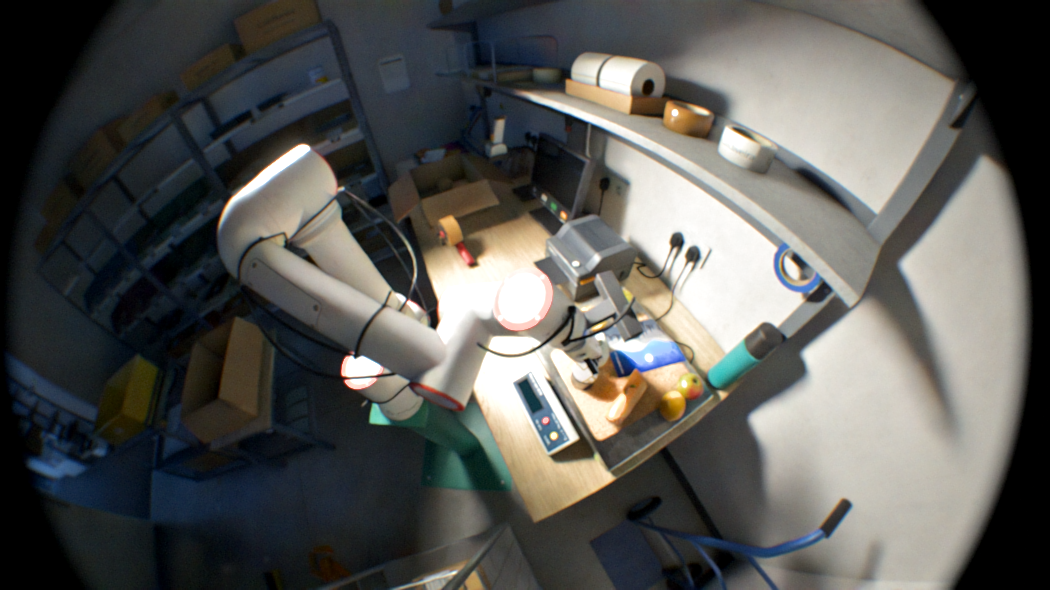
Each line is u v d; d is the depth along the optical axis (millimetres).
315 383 1733
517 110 1326
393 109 1824
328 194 392
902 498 193
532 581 915
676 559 993
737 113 415
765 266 525
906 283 208
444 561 979
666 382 618
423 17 1328
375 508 1252
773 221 248
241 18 571
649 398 600
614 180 921
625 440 554
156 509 932
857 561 266
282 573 938
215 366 1070
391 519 1219
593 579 999
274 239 318
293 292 281
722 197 540
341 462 1405
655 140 374
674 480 1249
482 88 1403
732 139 315
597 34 609
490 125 1769
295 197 328
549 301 306
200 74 660
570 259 823
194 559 807
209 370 1013
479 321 366
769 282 528
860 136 204
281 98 1134
